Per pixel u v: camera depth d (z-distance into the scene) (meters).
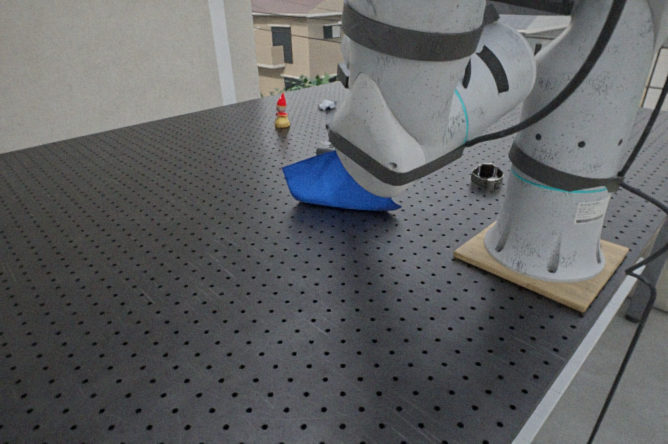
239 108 1.453
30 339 0.490
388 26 0.289
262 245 0.662
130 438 0.377
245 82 1.781
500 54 0.408
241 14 1.667
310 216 0.743
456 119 0.385
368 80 0.337
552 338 0.472
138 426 0.388
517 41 0.418
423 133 0.359
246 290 0.563
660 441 1.142
